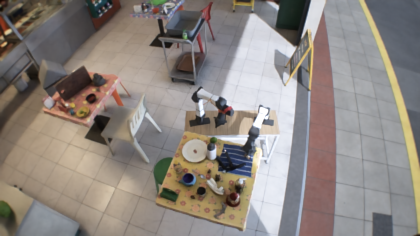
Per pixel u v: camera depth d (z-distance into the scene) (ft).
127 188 8.399
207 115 7.675
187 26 10.257
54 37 11.945
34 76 12.683
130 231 7.426
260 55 12.816
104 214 7.775
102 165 8.990
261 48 13.213
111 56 13.288
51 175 8.693
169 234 7.377
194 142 6.658
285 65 12.276
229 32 14.286
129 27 15.218
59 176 8.673
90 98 7.818
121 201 8.088
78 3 12.859
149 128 10.038
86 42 14.466
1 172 8.713
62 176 8.675
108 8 15.240
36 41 10.731
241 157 6.364
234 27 14.642
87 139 9.765
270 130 7.247
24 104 11.256
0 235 4.434
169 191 5.711
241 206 5.546
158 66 12.489
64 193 8.229
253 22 15.010
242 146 6.101
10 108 11.130
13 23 13.809
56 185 8.427
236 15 15.621
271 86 11.337
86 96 7.967
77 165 8.988
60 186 8.406
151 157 9.186
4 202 4.700
